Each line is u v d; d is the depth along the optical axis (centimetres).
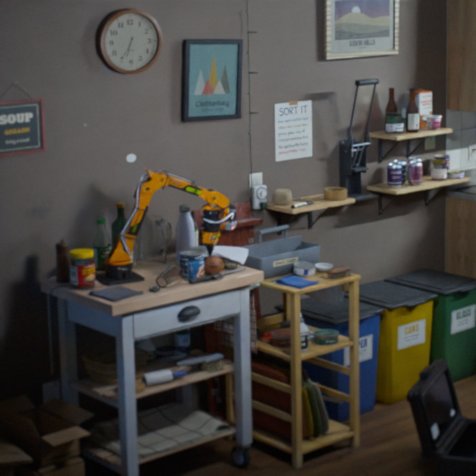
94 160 472.9
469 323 573.4
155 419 481.3
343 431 497.2
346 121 560.3
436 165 595.2
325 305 535.7
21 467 433.5
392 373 542.7
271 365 489.4
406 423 523.3
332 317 517.4
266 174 531.9
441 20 595.0
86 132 469.0
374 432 513.6
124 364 431.1
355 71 560.4
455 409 496.4
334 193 536.7
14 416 434.9
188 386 499.6
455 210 608.9
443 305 559.0
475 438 496.0
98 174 474.8
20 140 449.7
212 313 454.8
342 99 557.0
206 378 512.2
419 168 570.1
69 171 466.0
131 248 452.2
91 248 476.6
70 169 466.2
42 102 453.5
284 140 536.3
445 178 586.6
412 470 474.8
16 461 412.3
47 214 461.8
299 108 540.0
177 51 492.9
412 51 583.9
